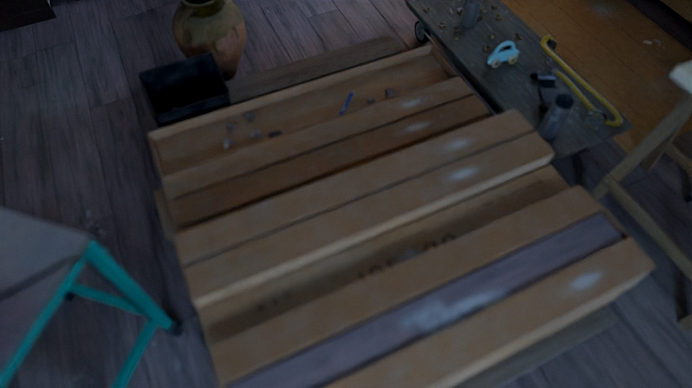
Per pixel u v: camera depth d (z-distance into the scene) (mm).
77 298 1678
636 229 1872
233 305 1287
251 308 1283
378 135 1710
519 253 1334
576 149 1789
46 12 2523
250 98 2050
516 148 1536
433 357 1160
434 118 1760
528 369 1428
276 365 1153
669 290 1728
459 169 1485
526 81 1993
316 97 1888
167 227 1545
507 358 1444
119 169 2000
